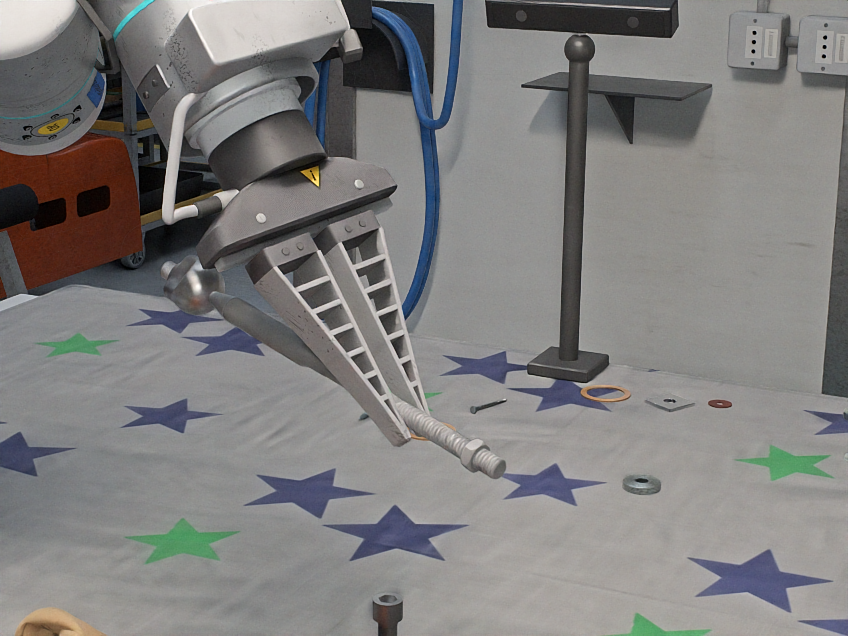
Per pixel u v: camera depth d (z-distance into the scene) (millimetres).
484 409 1489
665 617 1103
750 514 1270
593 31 1496
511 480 1330
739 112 2493
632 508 1278
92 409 1476
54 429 1427
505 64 2634
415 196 2759
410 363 969
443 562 1181
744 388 1553
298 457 1372
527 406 1498
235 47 919
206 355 1629
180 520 1246
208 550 1195
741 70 2476
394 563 1179
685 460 1376
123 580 1146
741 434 1436
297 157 955
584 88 1516
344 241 973
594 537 1226
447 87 2456
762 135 2487
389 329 985
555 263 2681
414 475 1337
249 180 953
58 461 1356
